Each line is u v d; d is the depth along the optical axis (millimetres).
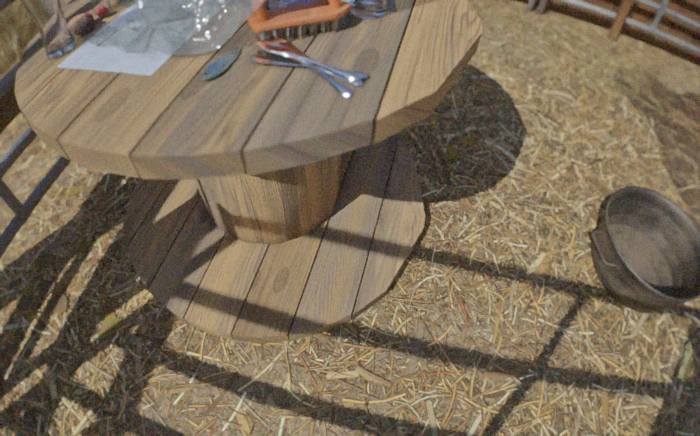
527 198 1210
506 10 2085
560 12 2181
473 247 1093
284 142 429
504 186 1237
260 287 955
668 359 878
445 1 682
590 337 929
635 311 972
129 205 1089
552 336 934
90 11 661
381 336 932
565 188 1245
